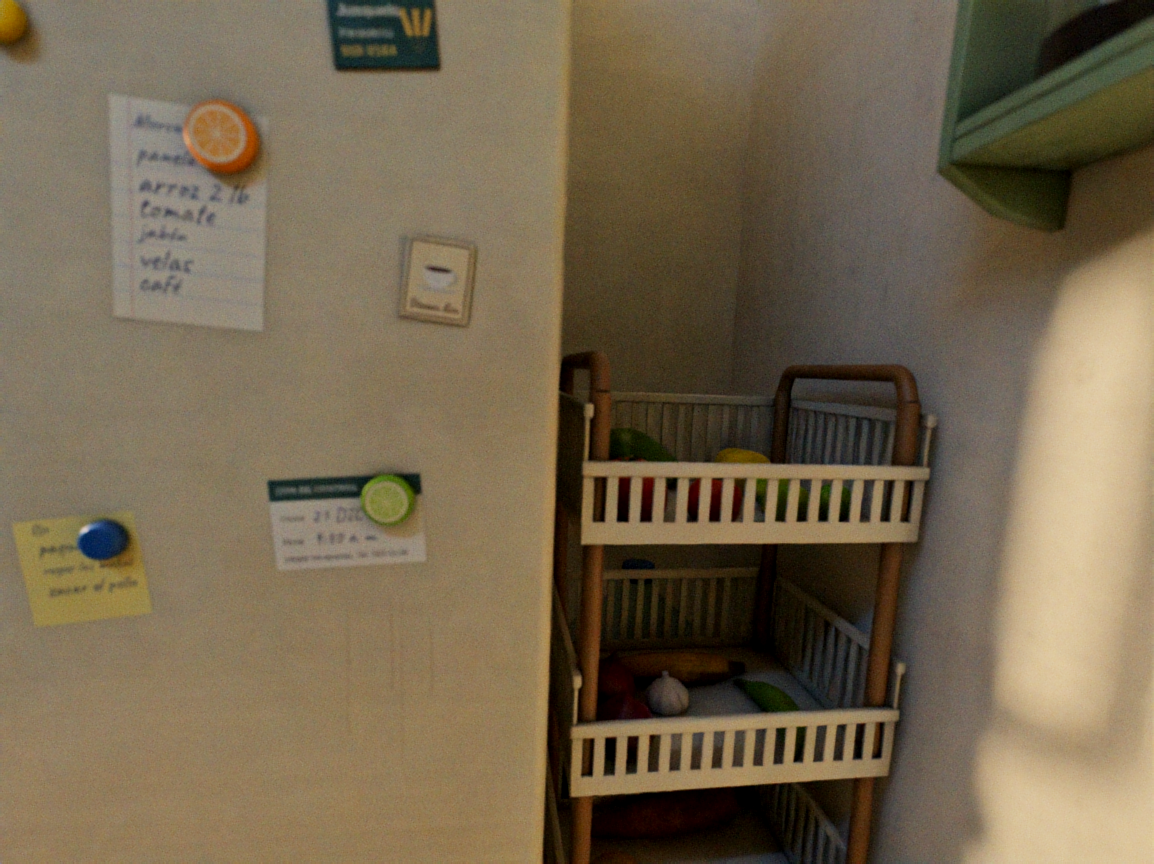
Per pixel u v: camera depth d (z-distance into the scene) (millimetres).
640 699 761
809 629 797
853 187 770
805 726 679
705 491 562
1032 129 392
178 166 418
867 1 752
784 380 842
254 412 448
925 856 613
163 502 450
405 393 460
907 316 659
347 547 471
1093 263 452
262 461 454
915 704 631
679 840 866
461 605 489
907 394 592
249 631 471
